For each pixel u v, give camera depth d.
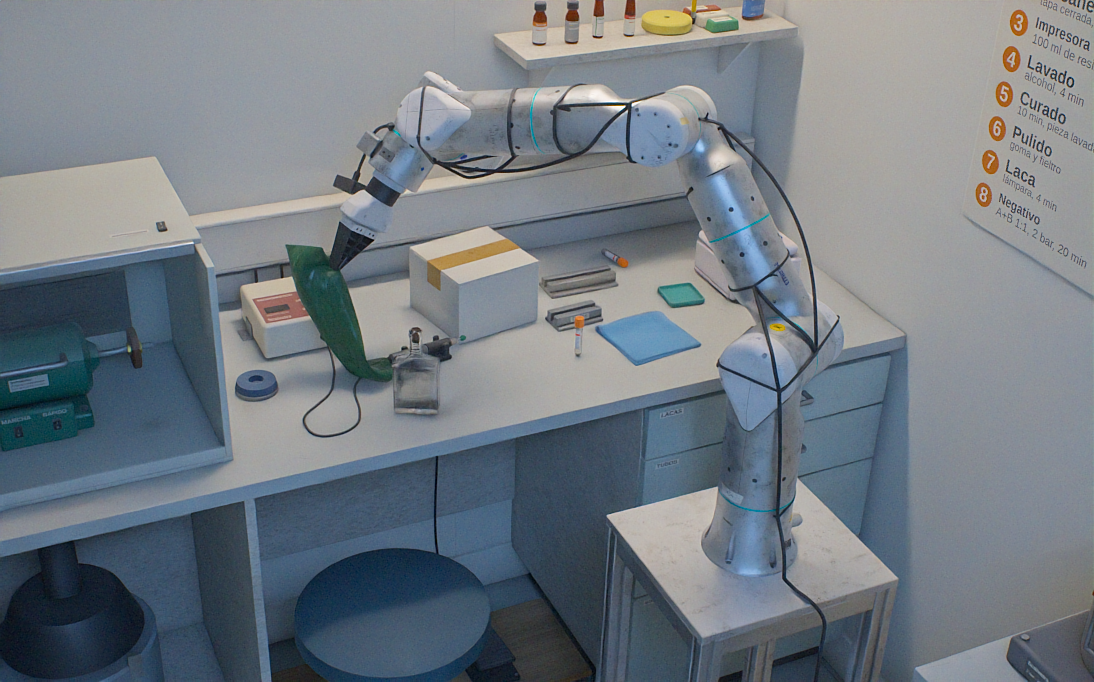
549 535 3.196
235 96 2.614
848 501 2.978
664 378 2.613
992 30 2.411
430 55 2.742
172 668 3.020
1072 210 2.314
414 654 2.359
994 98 2.429
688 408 2.649
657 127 2.106
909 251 2.731
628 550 2.393
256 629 2.485
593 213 3.071
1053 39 2.280
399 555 2.577
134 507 2.226
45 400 2.362
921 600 2.916
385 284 2.885
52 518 2.195
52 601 2.596
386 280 2.900
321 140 2.729
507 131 2.215
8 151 2.485
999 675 1.972
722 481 2.303
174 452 2.342
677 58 2.988
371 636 2.390
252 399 2.493
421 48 2.727
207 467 2.324
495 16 2.761
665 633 2.930
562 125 2.179
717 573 2.329
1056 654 1.947
